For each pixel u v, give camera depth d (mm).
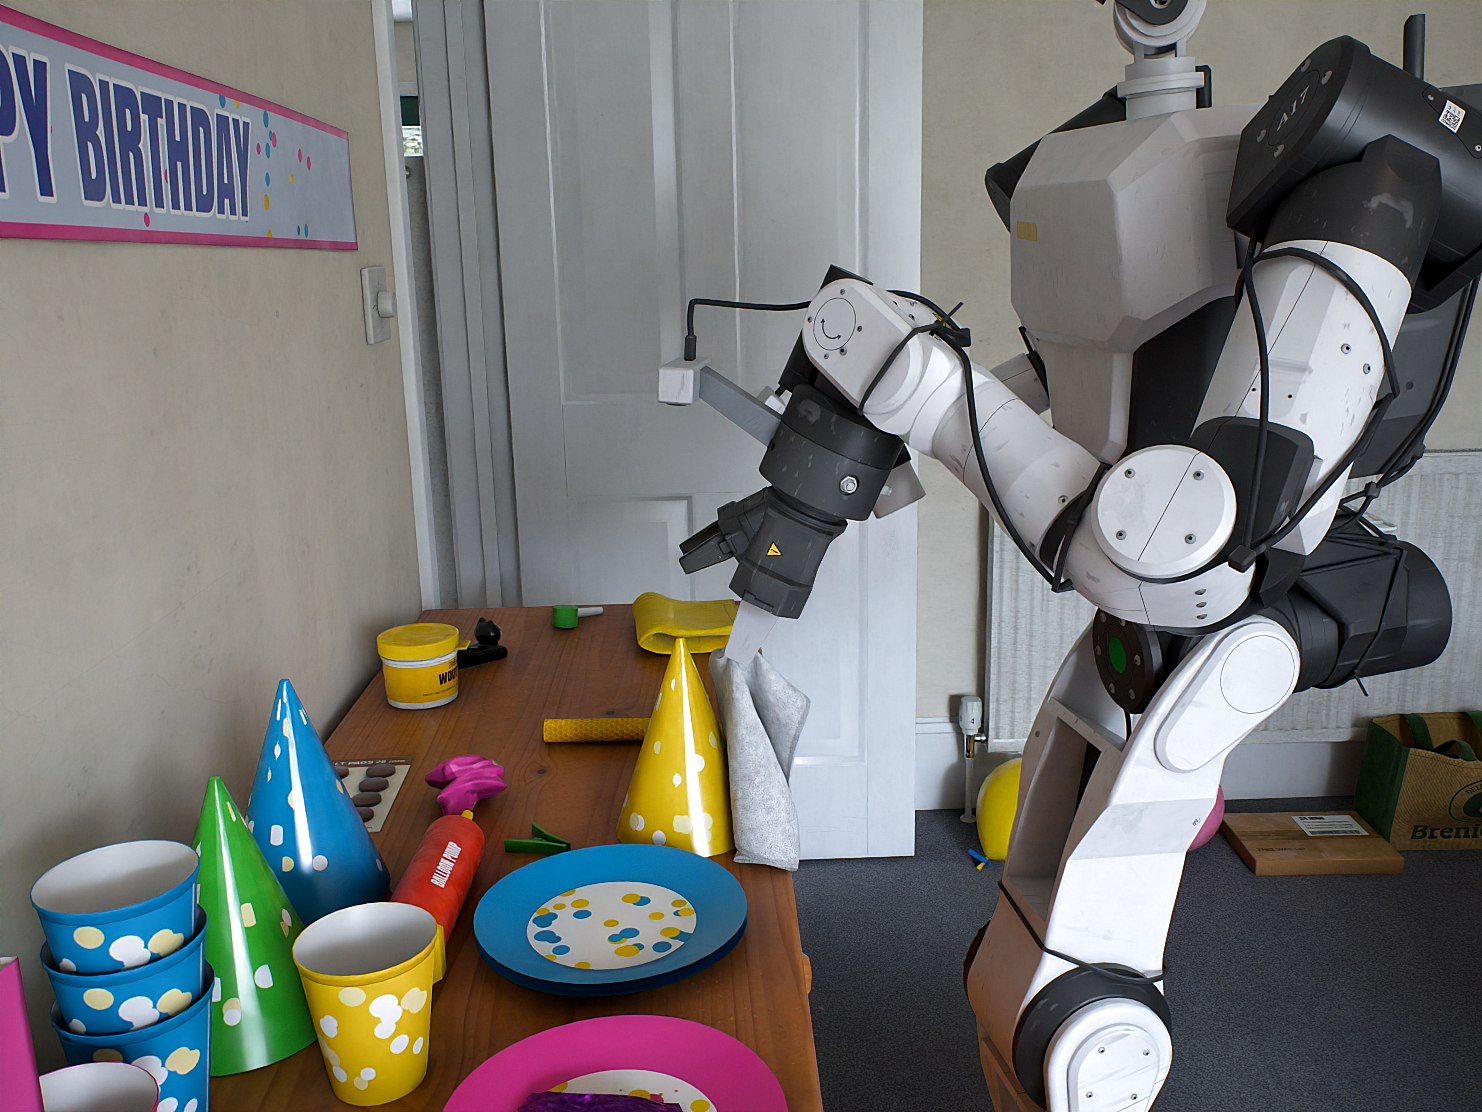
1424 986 2234
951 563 2833
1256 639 1010
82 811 787
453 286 2449
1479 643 2831
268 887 751
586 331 2440
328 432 1315
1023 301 1078
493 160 2398
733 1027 758
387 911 736
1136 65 968
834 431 884
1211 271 878
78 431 796
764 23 2322
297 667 1197
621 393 2478
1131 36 936
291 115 1190
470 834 925
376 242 1527
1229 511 698
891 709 2636
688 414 2480
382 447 1528
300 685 1204
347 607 1365
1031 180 1037
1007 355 2729
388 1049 687
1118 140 935
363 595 1428
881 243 2416
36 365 748
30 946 724
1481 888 2555
